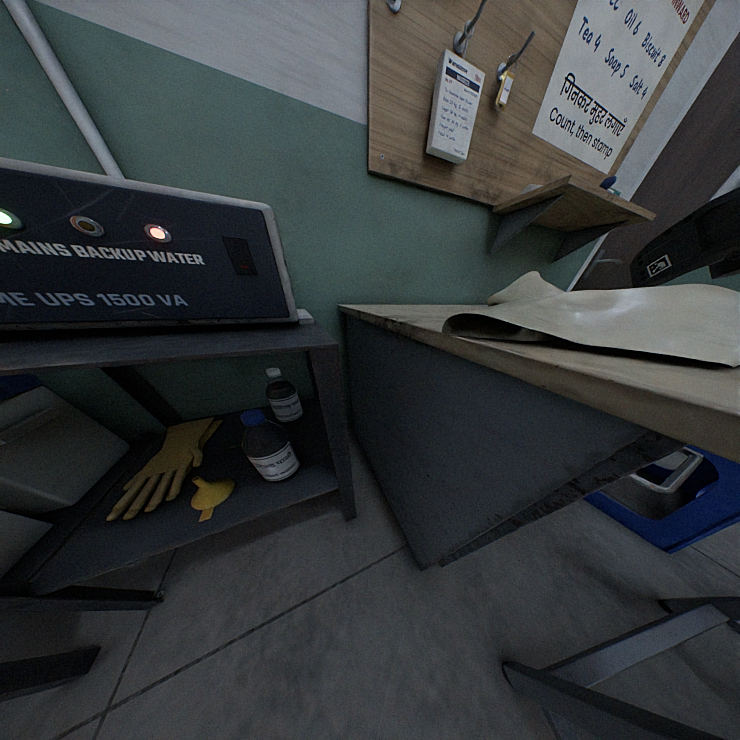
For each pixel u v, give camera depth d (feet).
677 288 0.386
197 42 0.862
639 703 1.006
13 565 0.968
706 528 1.427
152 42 0.827
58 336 0.610
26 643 1.130
